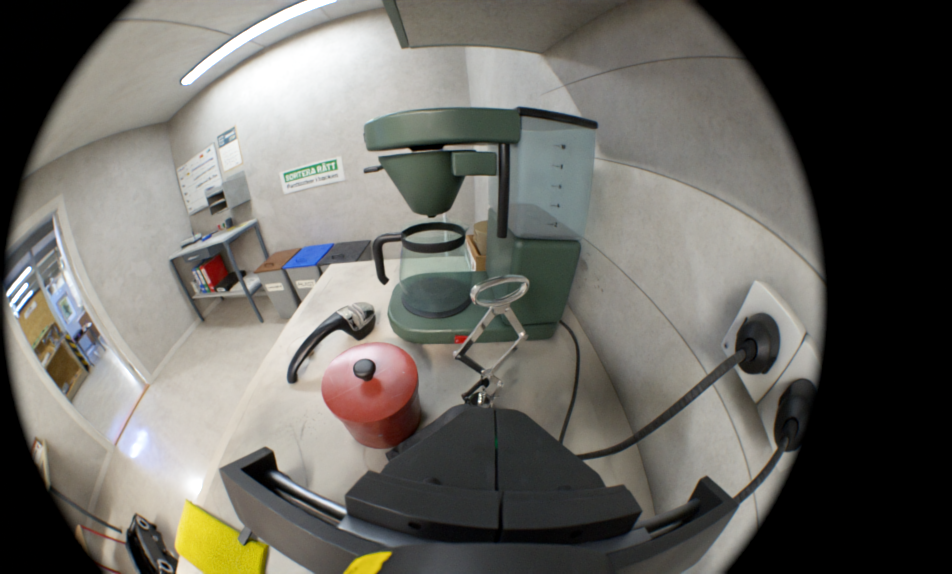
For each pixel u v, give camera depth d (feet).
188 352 5.554
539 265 0.930
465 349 0.692
